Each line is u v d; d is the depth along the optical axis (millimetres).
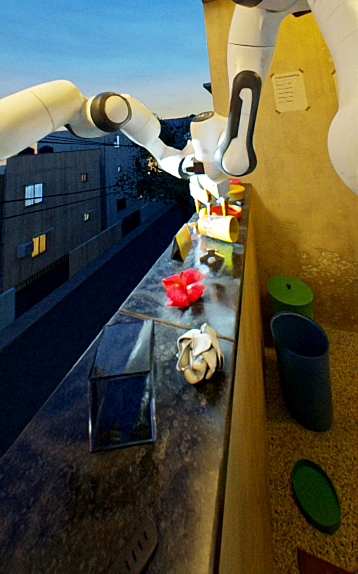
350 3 217
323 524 604
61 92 468
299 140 1474
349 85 198
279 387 987
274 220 1465
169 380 298
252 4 358
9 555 167
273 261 1434
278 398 944
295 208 1429
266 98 1590
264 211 1496
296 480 703
